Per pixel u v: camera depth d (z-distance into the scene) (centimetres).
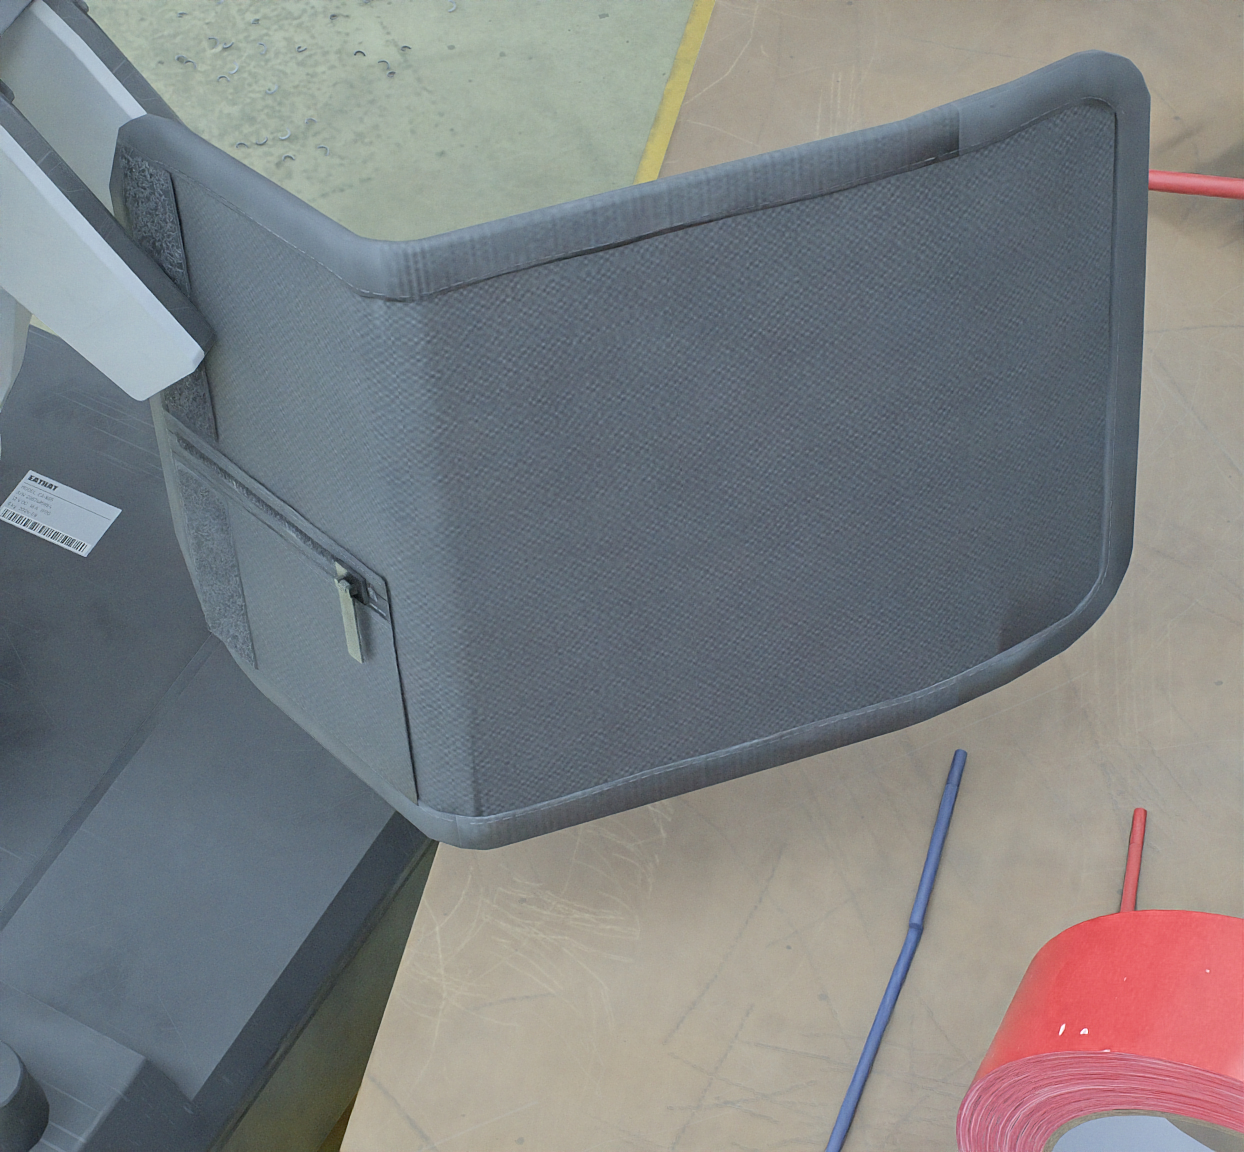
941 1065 57.1
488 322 48.4
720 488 51.9
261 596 56.1
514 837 55.2
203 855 143.9
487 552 51.1
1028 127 49.9
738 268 49.3
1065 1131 50.0
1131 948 49.0
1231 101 72.0
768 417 51.3
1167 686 62.1
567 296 48.6
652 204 48.0
